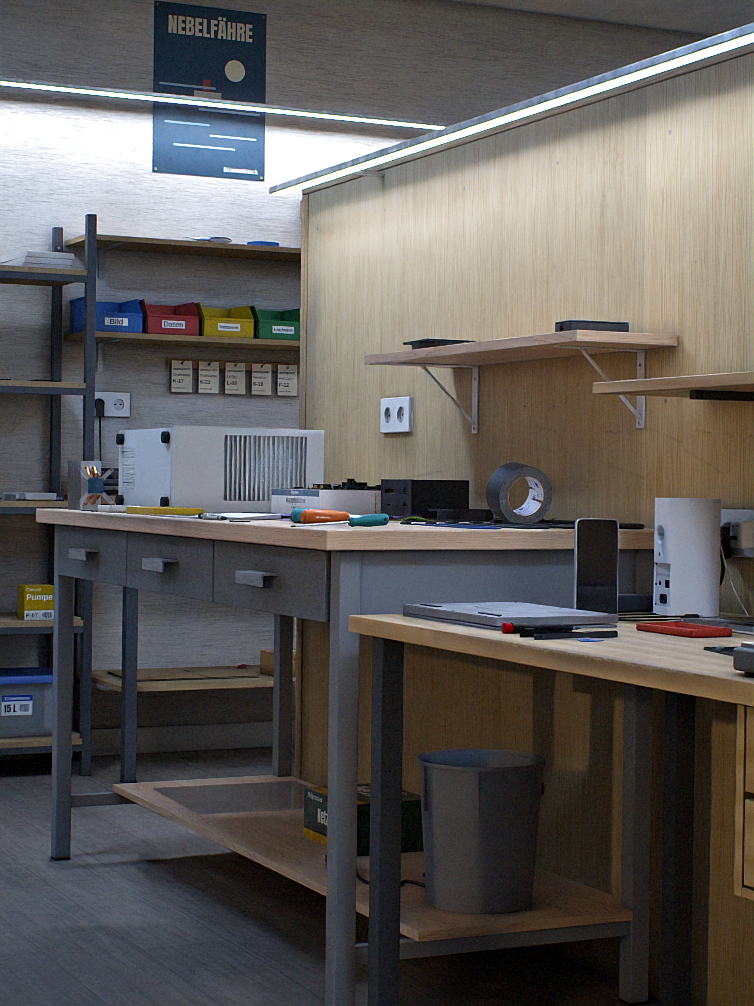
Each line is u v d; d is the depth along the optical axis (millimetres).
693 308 3522
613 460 3762
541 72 7356
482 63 7246
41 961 3824
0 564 6489
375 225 4741
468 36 7218
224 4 6796
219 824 4370
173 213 6729
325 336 5010
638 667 2418
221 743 6831
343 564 3285
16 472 6507
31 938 4013
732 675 2281
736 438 3402
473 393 4272
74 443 6592
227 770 6341
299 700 5140
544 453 4001
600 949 3795
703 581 3249
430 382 4469
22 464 6515
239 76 6824
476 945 3420
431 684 4456
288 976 3735
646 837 3562
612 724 3760
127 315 6414
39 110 6517
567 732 3912
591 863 3826
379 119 6911
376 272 4735
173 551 4025
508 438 4137
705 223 3490
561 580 3481
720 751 3440
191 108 6749
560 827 3934
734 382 2999
